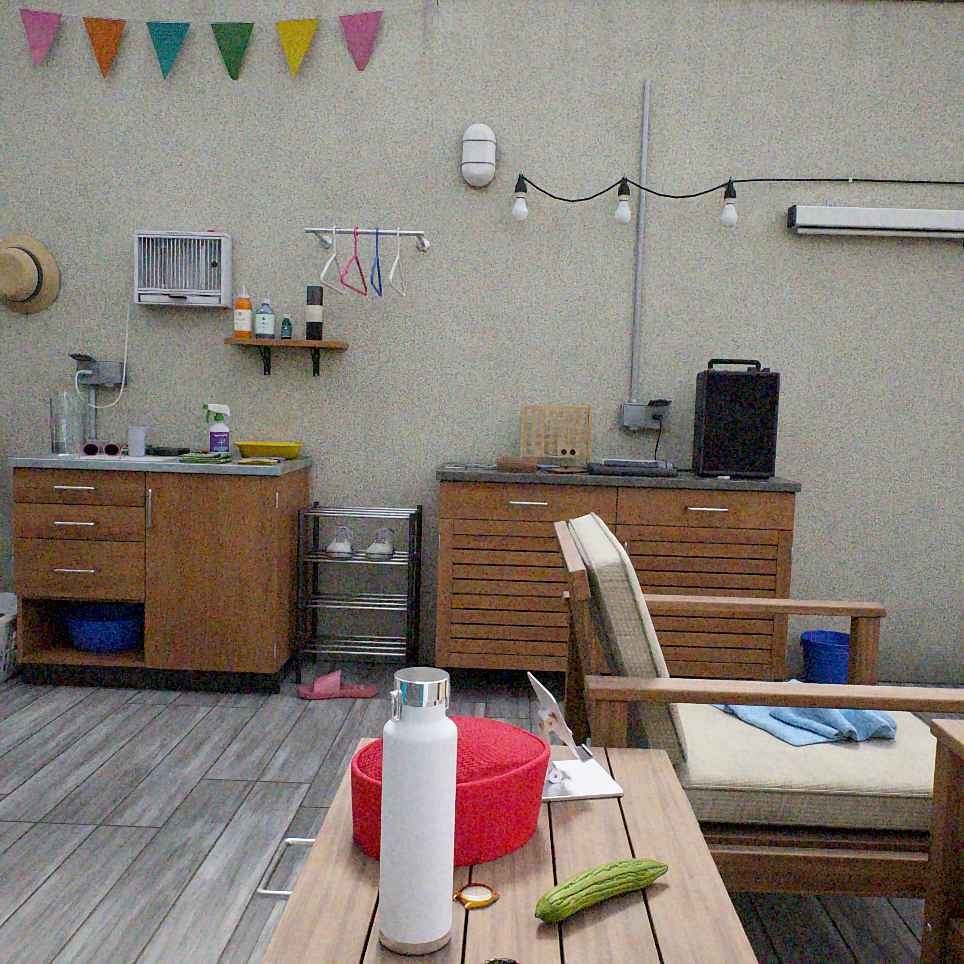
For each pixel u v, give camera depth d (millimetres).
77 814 2374
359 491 3752
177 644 3300
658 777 1429
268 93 3636
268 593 3279
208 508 3259
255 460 3275
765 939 1915
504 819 1159
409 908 946
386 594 3728
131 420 3749
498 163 3639
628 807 1319
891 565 3731
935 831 1476
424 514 3754
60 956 1781
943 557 3724
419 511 3641
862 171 3612
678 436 3708
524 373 3701
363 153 3646
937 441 3688
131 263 3699
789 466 3708
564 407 3586
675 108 3608
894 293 3646
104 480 3259
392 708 944
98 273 3705
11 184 3684
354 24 3575
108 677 3381
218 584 3280
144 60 3636
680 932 1011
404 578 3776
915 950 1891
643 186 3614
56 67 3645
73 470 3258
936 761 1481
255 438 3744
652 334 3678
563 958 964
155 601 3289
